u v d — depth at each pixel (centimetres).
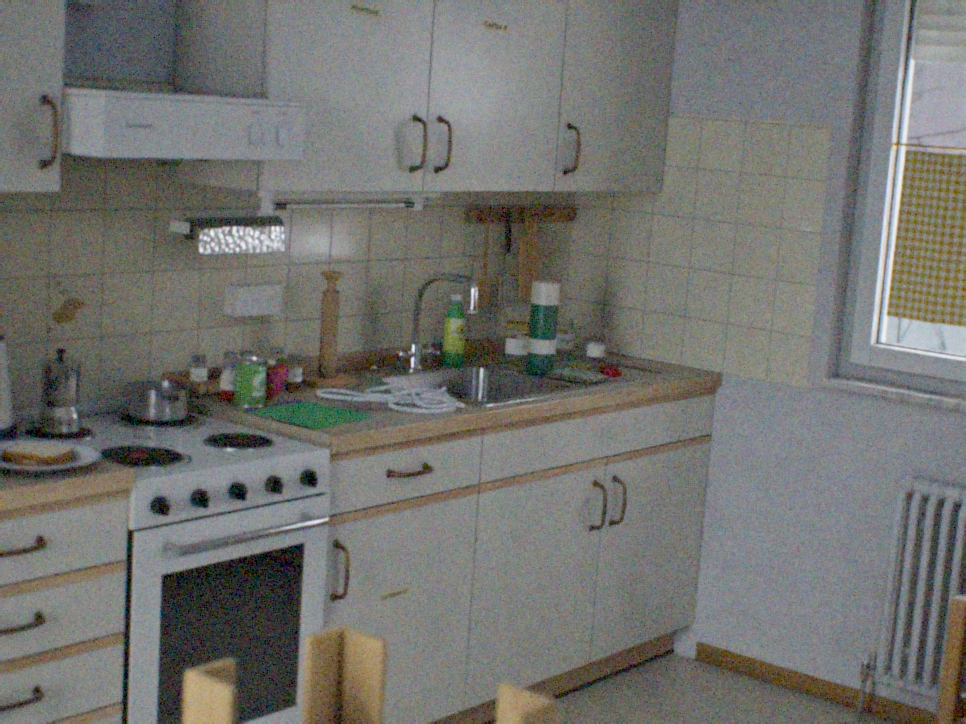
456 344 468.5
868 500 463.2
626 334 511.6
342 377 428.8
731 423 490.0
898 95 453.9
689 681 485.0
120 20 374.8
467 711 432.0
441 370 460.2
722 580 496.5
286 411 384.6
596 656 464.2
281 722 364.9
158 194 391.2
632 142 482.4
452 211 475.3
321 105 382.5
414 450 388.9
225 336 414.8
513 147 439.8
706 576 500.0
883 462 459.3
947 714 287.2
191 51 384.1
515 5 431.3
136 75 380.8
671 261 498.8
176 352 403.1
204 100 338.4
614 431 453.5
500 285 489.8
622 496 461.7
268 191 384.5
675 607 493.9
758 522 486.8
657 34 483.8
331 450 364.9
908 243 456.9
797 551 479.1
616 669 485.8
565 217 514.2
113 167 379.7
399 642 395.6
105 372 387.2
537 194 505.1
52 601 313.0
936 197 448.8
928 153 451.1
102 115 319.6
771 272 477.1
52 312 372.8
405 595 394.6
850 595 469.2
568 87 454.4
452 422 395.1
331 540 371.3
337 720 218.2
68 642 317.5
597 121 467.4
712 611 499.6
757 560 488.0
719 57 482.4
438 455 396.1
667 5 485.5
